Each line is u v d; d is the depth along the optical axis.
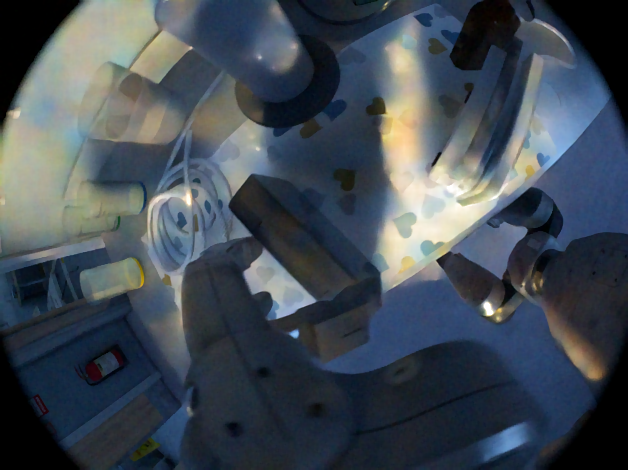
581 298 0.170
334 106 0.276
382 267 0.290
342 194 0.290
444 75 0.235
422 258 0.277
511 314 0.412
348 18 0.250
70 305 0.954
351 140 0.278
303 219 0.213
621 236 0.123
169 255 0.362
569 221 0.852
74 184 0.357
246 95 0.286
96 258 1.787
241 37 0.141
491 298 0.417
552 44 0.161
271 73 0.205
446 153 0.168
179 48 0.296
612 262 0.128
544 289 0.270
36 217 0.308
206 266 0.125
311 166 0.293
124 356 1.432
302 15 0.264
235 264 0.133
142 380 1.553
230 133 0.315
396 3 0.228
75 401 0.858
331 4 0.251
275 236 0.204
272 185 0.224
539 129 0.209
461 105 0.237
